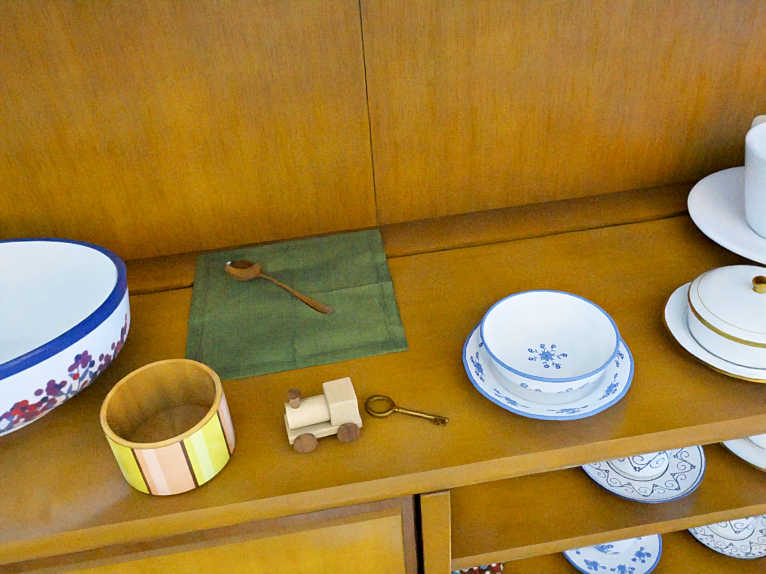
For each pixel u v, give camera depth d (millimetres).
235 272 570
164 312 543
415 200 609
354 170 584
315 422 423
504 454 417
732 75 584
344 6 506
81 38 492
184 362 434
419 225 614
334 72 533
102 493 414
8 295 514
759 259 513
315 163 575
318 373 480
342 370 480
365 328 511
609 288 530
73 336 414
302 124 553
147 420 450
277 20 505
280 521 421
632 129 600
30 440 450
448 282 548
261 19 503
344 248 592
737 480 648
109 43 497
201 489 411
